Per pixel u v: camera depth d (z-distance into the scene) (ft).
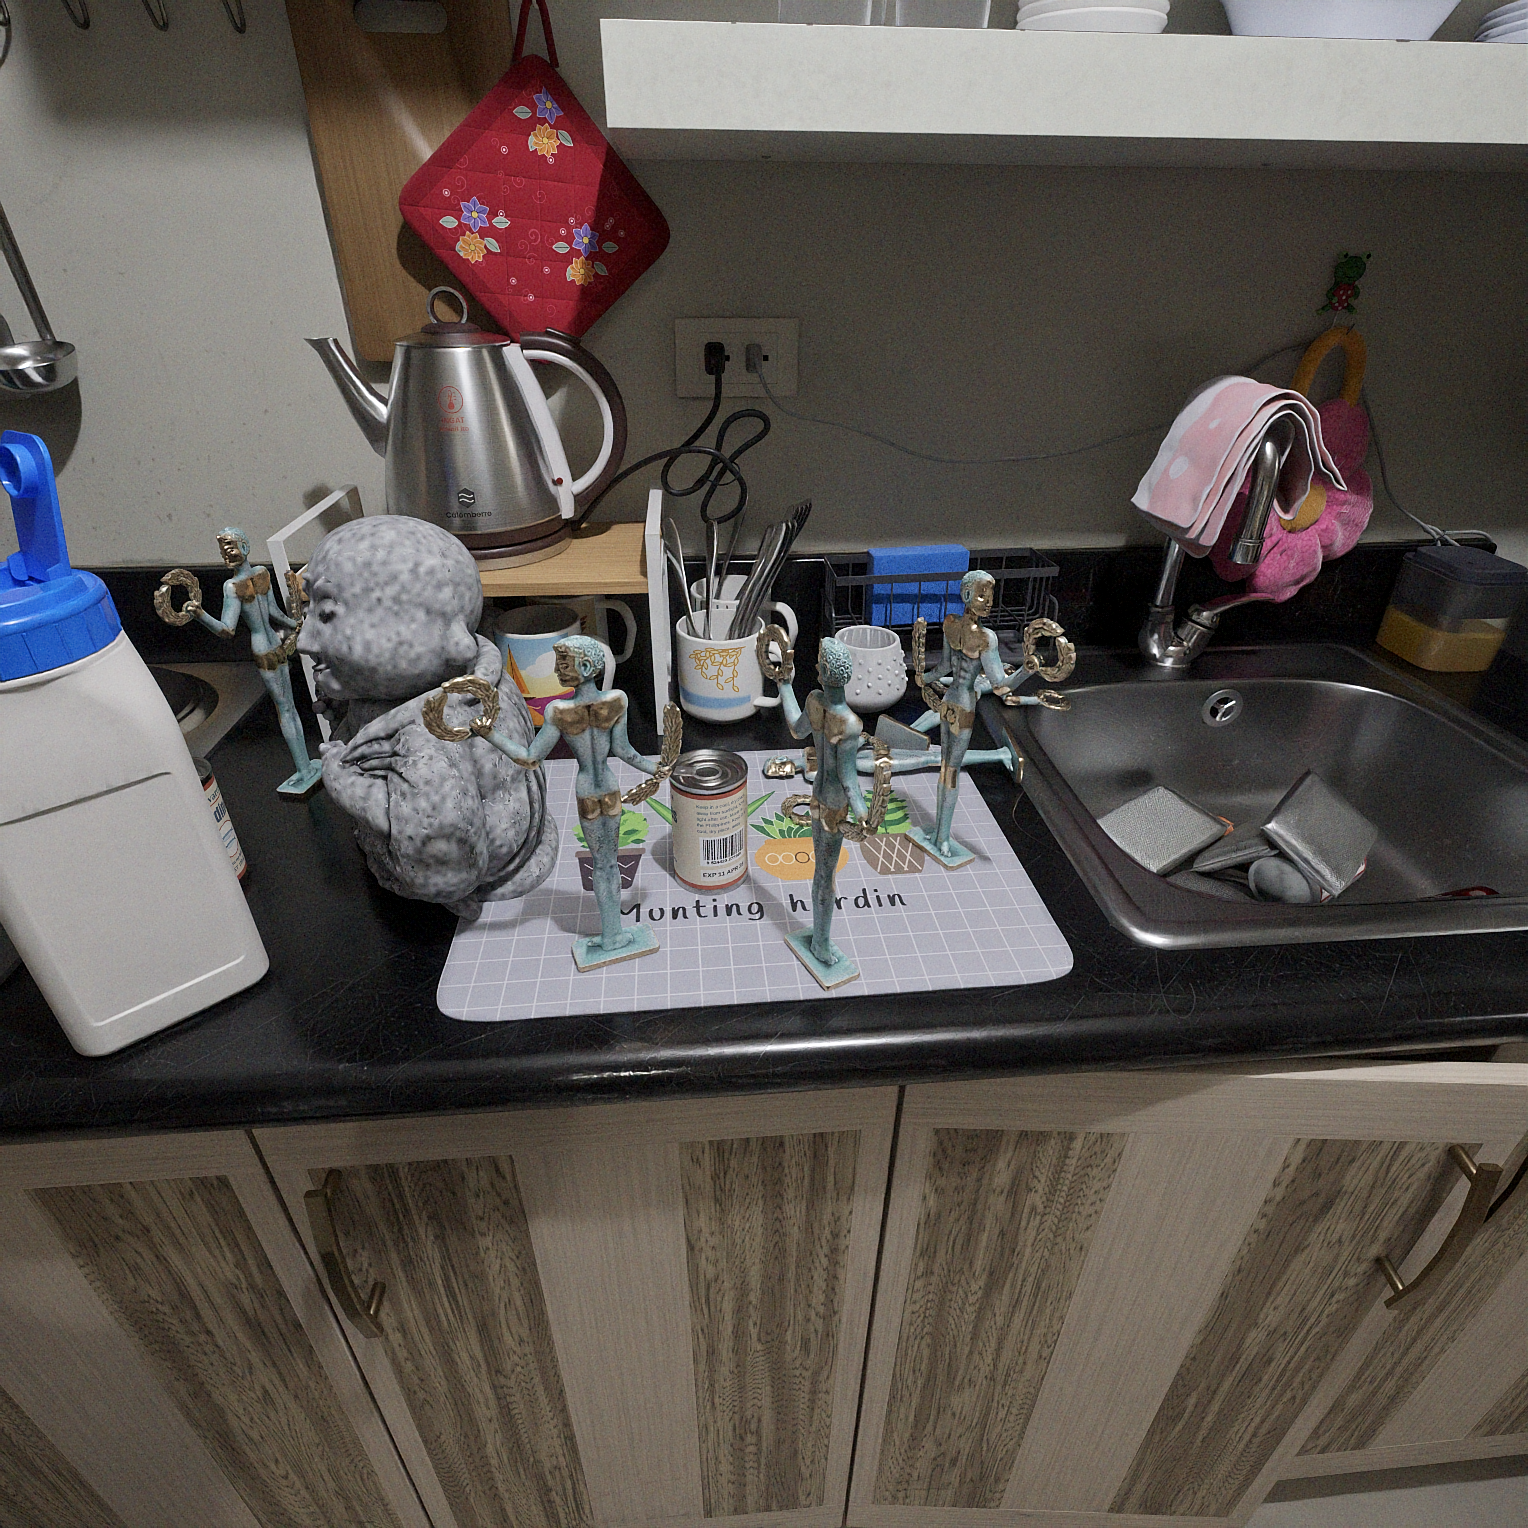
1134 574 3.208
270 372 2.691
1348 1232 2.020
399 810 1.682
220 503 2.875
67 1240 1.828
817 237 2.632
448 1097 1.576
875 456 2.978
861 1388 2.537
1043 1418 2.524
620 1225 1.968
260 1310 2.016
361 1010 1.695
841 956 1.794
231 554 2.049
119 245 2.494
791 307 2.723
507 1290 2.061
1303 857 2.516
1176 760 3.118
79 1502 2.411
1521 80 1.942
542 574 2.450
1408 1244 2.037
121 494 2.834
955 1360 2.368
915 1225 2.055
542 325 2.612
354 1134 1.735
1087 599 3.243
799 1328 2.264
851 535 3.112
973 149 2.191
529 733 1.954
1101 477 3.082
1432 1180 1.913
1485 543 3.282
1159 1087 1.784
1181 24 2.443
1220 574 3.136
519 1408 2.352
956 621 1.851
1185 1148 1.882
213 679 2.964
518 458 2.411
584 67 2.379
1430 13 2.026
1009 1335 2.294
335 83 2.305
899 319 2.766
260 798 2.341
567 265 2.554
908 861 2.102
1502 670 3.112
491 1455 2.476
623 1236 1.991
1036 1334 2.288
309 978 1.765
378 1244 1.926
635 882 2.025
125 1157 1.712
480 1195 1.869
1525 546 3.361
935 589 2.940
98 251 2.497
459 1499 2.601
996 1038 1.659
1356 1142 1.855
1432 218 2.749
